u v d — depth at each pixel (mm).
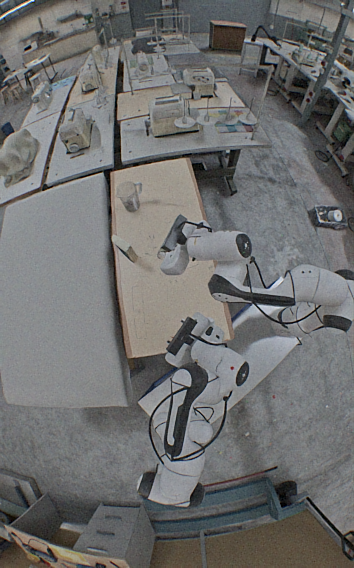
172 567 698
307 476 1403
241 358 569
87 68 1515
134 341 1084
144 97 1639
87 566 455
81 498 1336
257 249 2028
